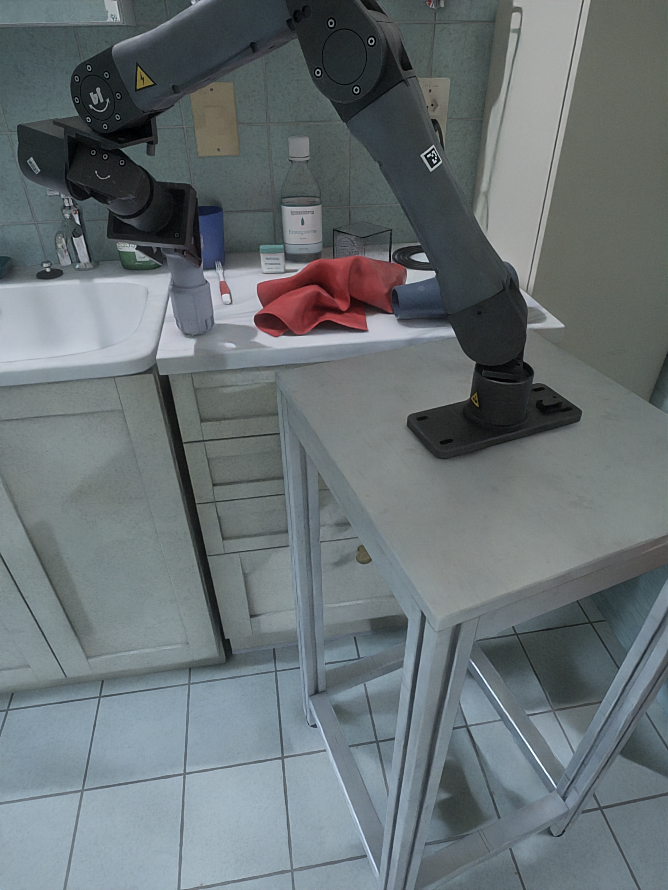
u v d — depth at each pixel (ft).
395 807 2.182
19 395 2.582
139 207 1.969
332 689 3.721
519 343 1.741
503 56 3.188
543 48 2.772
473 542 1.547
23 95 3.088
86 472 2.924
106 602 3.527
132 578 3.439
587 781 2.866
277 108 3.331
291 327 2.686
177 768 3.708
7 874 3.221
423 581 1.437
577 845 3.333
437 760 1.856
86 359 2.528
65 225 3.171
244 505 3.238
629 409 2.092
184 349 2.602
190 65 1.561
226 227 3.685
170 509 3.131
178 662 4.240
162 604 3.623
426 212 1.602
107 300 3.420
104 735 3.885
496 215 3.501
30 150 1.849
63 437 2.779
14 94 3.078
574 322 3.331
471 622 1.412
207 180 3.500
